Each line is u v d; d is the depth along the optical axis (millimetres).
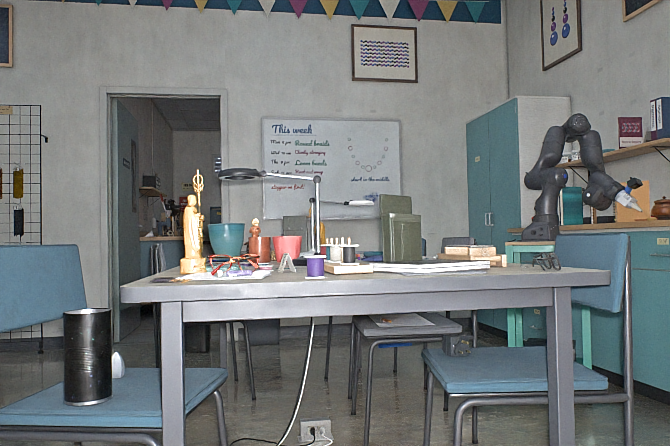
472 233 4707
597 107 3701
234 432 2298
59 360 3817
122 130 4677
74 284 1491
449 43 4863
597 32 3685
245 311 1064
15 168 4067
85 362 1165
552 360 1182
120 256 4530
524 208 3913
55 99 4284
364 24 4711
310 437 2177
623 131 3224
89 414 1110
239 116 4526
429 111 4812
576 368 1398
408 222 1555
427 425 1693
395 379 3120
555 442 1174
